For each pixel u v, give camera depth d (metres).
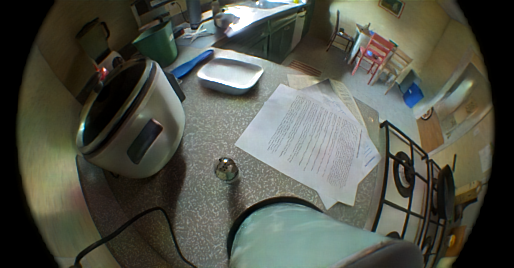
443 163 0.539
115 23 0.327
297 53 2.061
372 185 0.221
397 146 0.304
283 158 0.261
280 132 0.288
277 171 0.249
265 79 0.371
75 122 0.215
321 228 0.065
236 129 0.293
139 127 0.147
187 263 0.152
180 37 0.586
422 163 0.258
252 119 0.305
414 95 1.336
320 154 0.262
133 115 0.134
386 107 1.528
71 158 0.121
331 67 1.905
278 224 0.096
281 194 0.228
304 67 1.849
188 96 0.344
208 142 0.278
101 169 0.223
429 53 0.830
